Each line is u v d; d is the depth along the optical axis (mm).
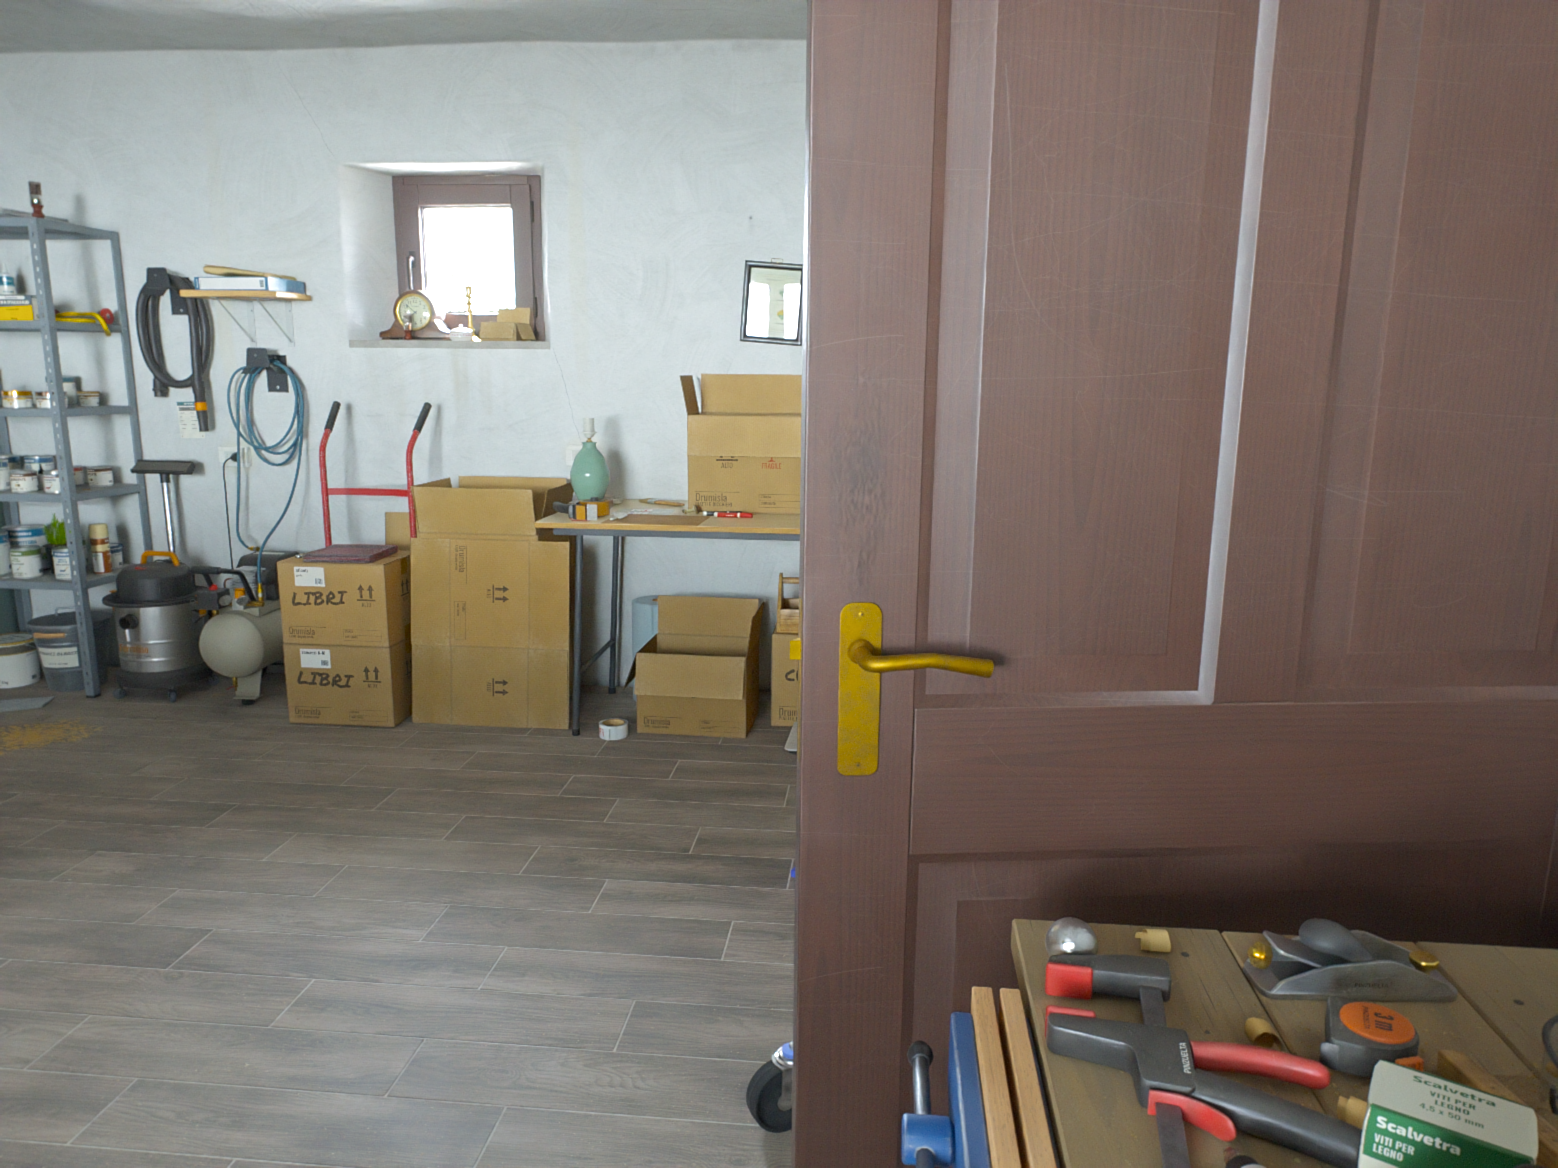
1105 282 1015
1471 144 1016
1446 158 1017
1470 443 1075
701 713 3834
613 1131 1855
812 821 1098
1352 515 1082
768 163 3987
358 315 4303
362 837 2998
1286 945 881
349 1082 1974
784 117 3952
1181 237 1012
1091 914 1146
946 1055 1167
